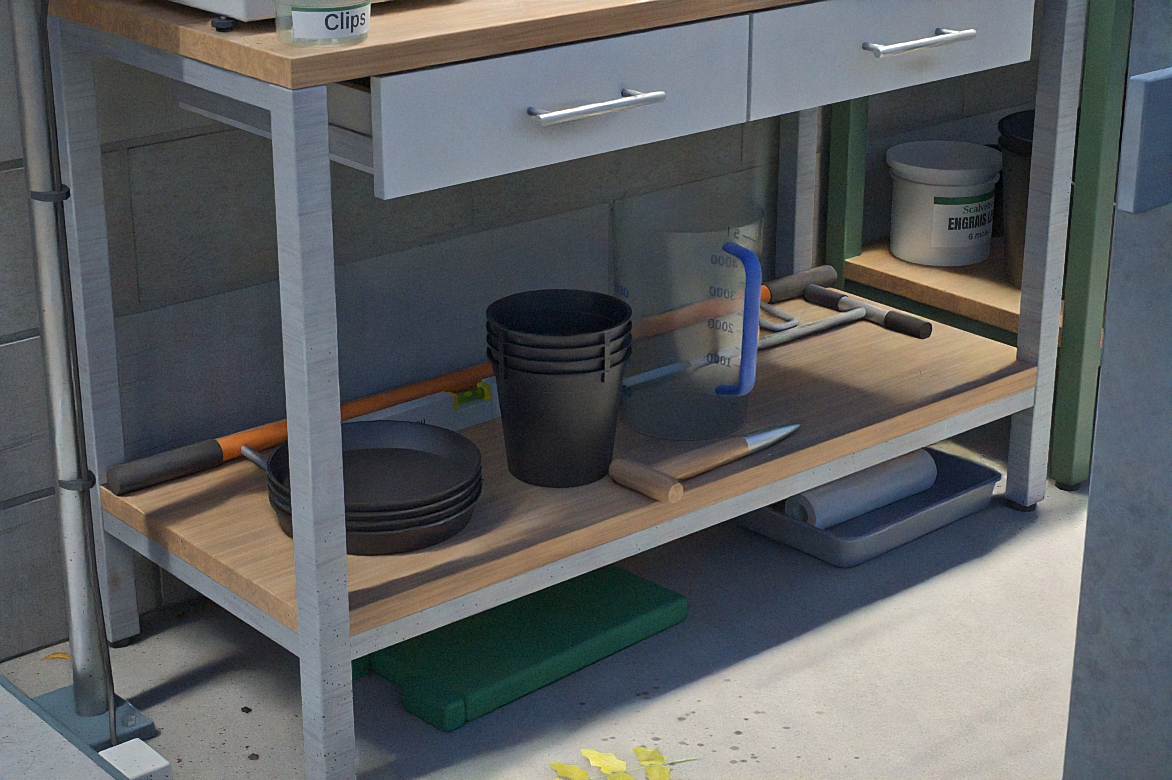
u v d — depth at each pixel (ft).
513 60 6.967
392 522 7.471
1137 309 2.354
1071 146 9.083
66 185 7.152
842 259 10.623
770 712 7.952
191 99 7.642
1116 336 2.384
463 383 8.988
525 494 8.056
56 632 8.428
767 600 8.824
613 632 8.330
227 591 7.530
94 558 7.561
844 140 10.424
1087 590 2.503
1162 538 2.401
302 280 6.639
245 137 8.373
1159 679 2.451
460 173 6.952
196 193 8.297
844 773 7.546
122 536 8.093
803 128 10.181
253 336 8.659
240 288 8.559
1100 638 2.505
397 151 6.759
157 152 8.133
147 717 7.786
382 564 7.483
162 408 8.466
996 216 10.920
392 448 8.154
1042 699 8.045
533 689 8.070
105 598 8.322
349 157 6.937
